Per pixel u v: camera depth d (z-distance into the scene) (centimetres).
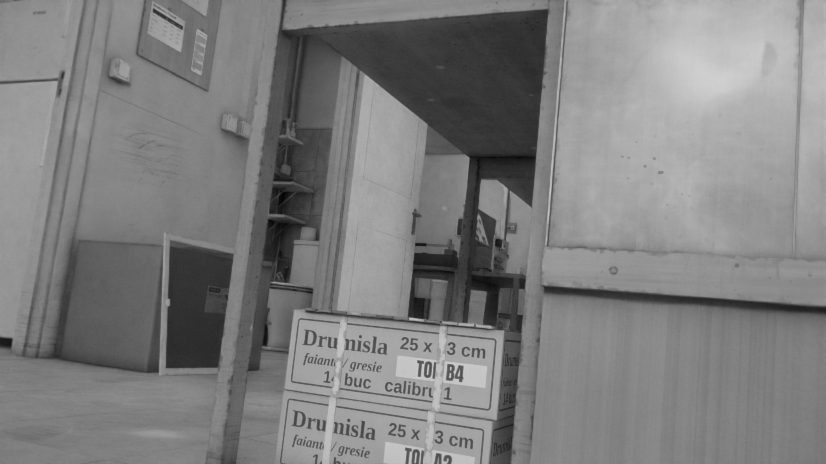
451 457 100.5
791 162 75.0
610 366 79.8
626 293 80.4
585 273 80.5
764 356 74.2
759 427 73.3
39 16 302.5
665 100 81.0
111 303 251.9
